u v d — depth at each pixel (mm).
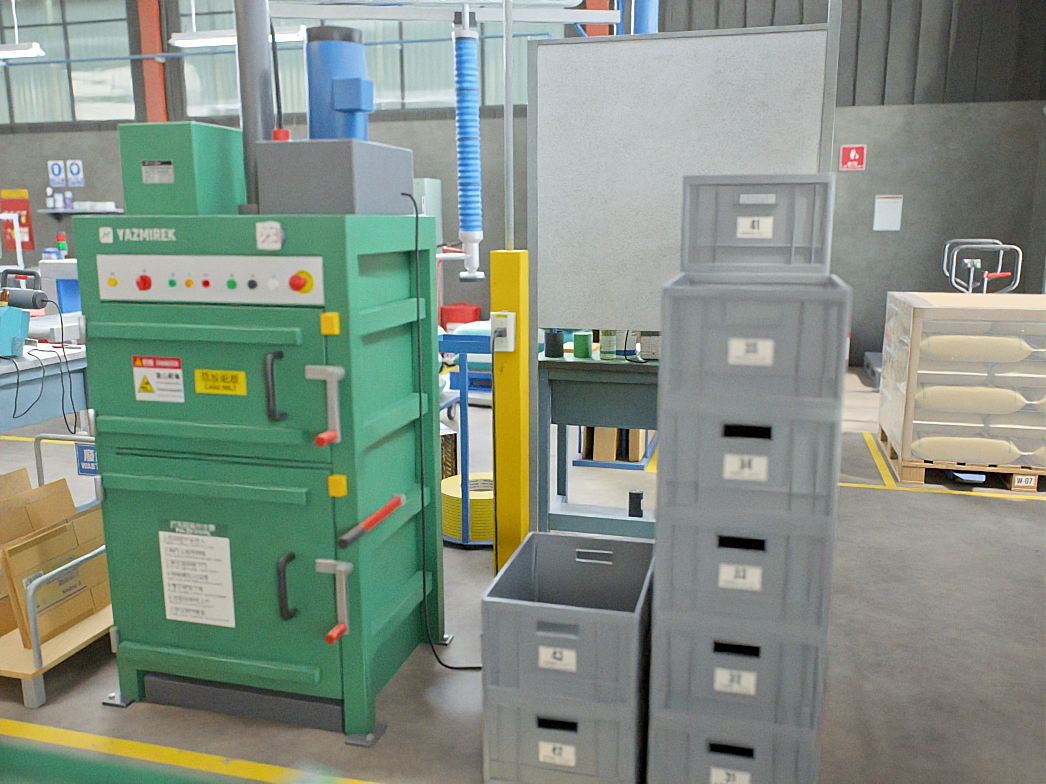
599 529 3604
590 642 2058
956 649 2910
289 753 2352
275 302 2232
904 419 4665
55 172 10360
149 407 2390
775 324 1806
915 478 4708
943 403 4601
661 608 1996
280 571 2305
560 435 3940
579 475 4897
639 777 2197
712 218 2304
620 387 3509
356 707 2406
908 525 4086
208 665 2469
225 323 2279
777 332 1815
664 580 1982
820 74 3033
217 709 2544
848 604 3251
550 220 3372
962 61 7779
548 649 2089
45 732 2450
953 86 7834
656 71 3169
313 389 2250
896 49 7894
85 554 2934
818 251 2253
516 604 2081
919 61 7843
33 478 4866
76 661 2846
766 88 3086
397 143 9218
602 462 5037
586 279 3380
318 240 2169
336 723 2445
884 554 3734
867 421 6182
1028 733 2435
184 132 2384
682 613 1979
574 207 3339
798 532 1876
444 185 9174
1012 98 7735
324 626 2380
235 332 2242
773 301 1805
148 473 2433
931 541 3883
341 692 2409
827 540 1865
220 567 2430
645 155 3235
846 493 4564
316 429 2270
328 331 2182
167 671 2549
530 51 3266
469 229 5992
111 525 2501
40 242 10606
